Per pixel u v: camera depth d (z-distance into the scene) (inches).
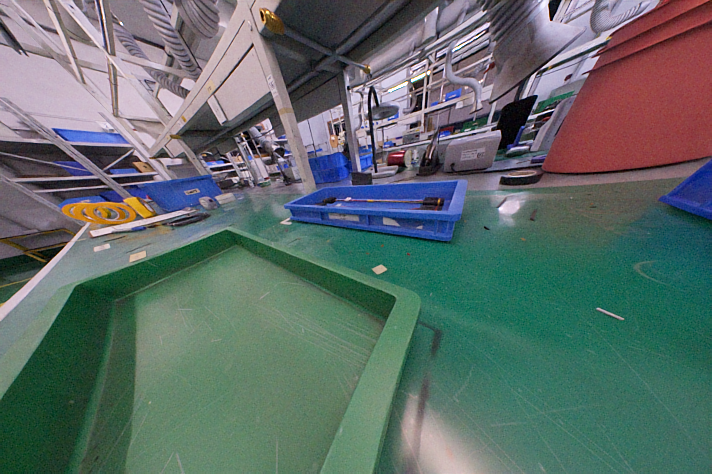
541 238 8.18
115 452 4.49
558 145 14.33
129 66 144.83
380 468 3.46
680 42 10.50
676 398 3.94
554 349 4.57
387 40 23.97
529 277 6.43
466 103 106.92
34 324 6.83
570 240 7.78
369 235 11.62
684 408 3.85
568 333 4.83
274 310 6.91
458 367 4.46
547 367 4.30
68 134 108.19
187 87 165.90
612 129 12.14
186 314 7.81
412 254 8.86
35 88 125.22
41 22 124.86
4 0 119.94
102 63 137.92
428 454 3.49
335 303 6.60
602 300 5.48
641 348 4.53
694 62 10.45
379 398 2.81
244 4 17.69
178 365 5.79
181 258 11.51
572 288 5.88
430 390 4.18
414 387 4.27
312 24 20.61
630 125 11.76
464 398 4.00
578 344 4.62
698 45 10.31
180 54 42.13
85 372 6.06
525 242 8.12
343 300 6.64
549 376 4.17
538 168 17.10
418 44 119.87
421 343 5.06
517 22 20.52
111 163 125.04
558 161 14.35
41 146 109.49
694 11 10.25
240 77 22.81
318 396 4.23
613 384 4.06
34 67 125.09
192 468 3.88
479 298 6.00
